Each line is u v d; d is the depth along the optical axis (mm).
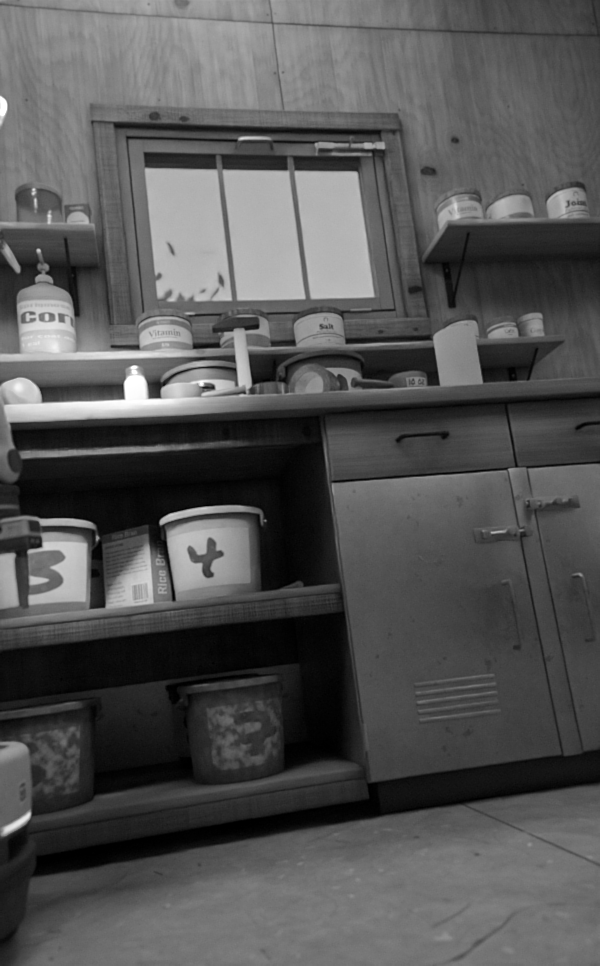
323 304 2451
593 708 1659
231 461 2039
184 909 1137
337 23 2700
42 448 1594
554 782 1664
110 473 2019
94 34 2515
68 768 1530
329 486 1682
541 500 1731
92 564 1901
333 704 1794
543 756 1616
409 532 1674
